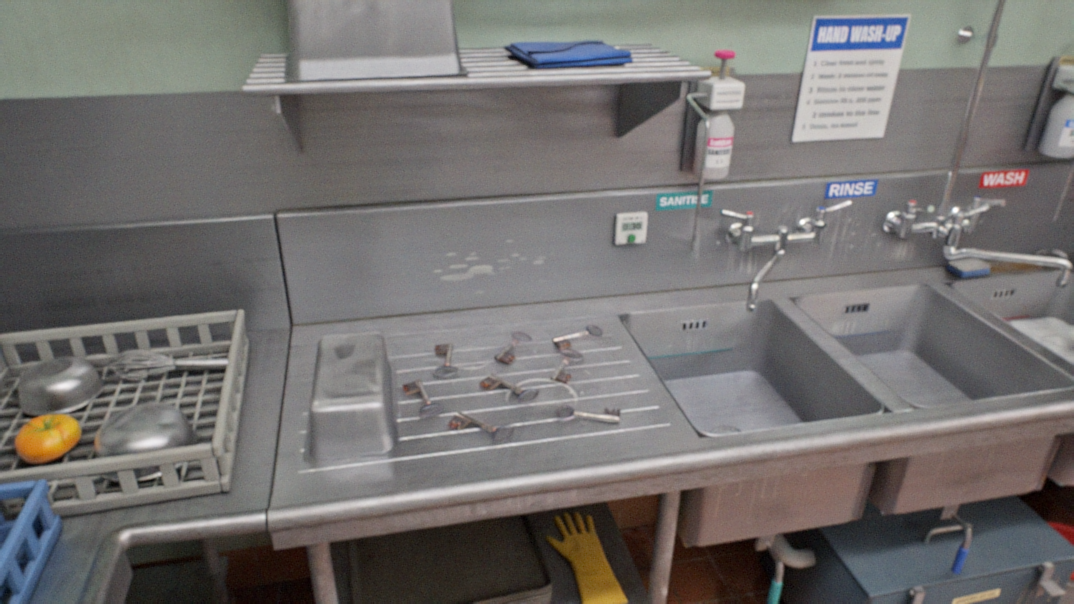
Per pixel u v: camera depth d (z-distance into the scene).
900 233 2.004
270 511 1.238
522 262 1.868
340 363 1.486
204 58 1.537
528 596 1.724
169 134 1.589
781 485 1.551
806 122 1.890
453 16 1.333
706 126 1.627
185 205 1.662
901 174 2.002
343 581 1.820
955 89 1.949
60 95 1.511
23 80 1.486
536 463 1.371
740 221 1.951
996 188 2.080
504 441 1.423
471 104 1.697
